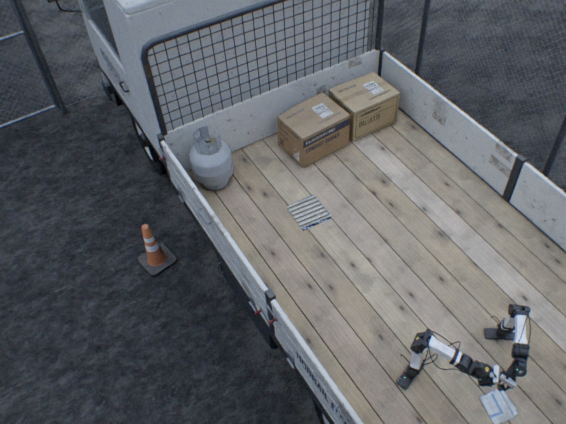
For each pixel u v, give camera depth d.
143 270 4.864
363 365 3.317
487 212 4.064
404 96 4.688
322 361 3.340
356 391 3.215
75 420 4.016
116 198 5.416
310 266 3.784
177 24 3.695
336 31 4.501
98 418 4.024
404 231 3.960
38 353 4.365
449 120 4.310
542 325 3.457
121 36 3.860
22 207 5.367
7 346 4.408
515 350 2.918
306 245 3.898
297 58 4.465
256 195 4.207
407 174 4.317
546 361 3.301
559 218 3.734
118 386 4.182
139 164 5.711
